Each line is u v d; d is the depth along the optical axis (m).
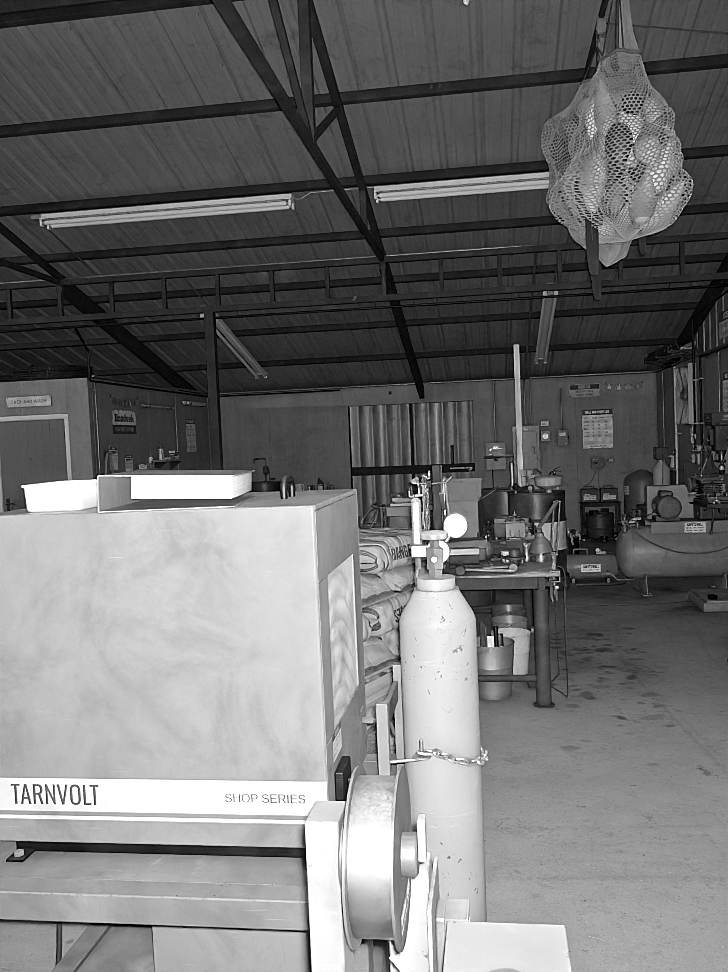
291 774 1.760
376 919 0.923
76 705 1.816
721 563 7.981
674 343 10.719
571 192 4.458
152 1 5.534
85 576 1.796
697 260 9.267
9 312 9.529
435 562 1.956
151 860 1.851
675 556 8.016
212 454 9.281
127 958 2.335
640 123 4.171
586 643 6.411
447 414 13.713
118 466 10.645
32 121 6.863
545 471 13.386
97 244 8.958
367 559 3.767
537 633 4.946
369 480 13.946
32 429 10.036
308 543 1.727
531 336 11.763
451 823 1.919
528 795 3.759
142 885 1.744
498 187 7.519
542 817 3.538
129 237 8.797
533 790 3.810
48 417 9.985
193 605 1.767
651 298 10.446
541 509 8.434
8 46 6.017
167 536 1.766
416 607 1.933
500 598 8.318
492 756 4.233
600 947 2.631
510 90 6.530
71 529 1.794
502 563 5.243
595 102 4.322
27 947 2.760
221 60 6.215
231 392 13.928
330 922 0.986
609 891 2.948
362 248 9.081
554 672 5.671
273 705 1.757
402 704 2.155
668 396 12.246
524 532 5.664
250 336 11.597
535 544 4.670
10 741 1.841
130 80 6.382
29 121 6.867
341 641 1.986
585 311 10.720
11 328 11.238
